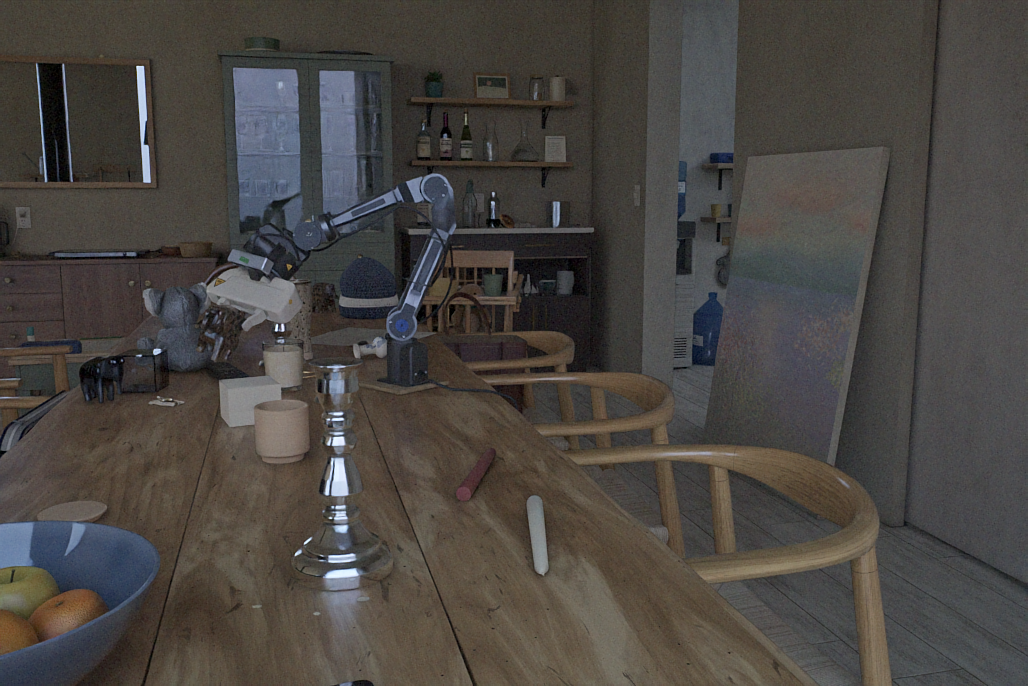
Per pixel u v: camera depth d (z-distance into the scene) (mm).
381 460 1397
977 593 2718
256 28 5532
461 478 1308
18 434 1659
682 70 6242
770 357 3730
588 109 6119
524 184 6085
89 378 1771
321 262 5454
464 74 5881
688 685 761
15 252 5276
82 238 5461
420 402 1781
